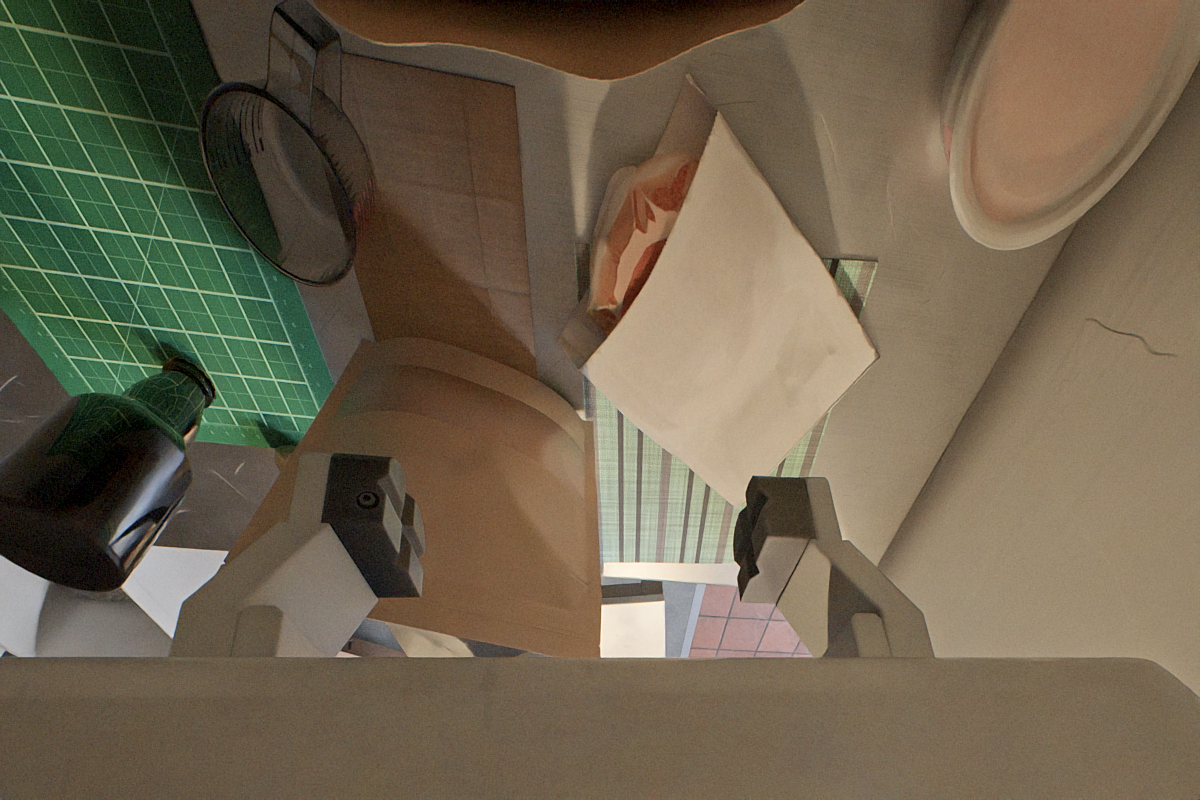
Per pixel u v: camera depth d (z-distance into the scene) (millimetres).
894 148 318
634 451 466
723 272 325
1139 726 71
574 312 376
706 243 314
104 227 327
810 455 478
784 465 485
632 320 344
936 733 67
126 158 303
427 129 299
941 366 423
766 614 1777
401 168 311
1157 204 318
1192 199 299
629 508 515
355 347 390
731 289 332
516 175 316
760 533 89
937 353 415
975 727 68
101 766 54
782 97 298
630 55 140
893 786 64
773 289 346
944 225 349
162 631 979
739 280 330
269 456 455
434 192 320
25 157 301
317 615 82
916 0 273
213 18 266
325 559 79
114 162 304
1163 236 314
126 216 323
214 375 398
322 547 78
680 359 363
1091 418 359
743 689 66
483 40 130
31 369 391
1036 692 71
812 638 100
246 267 346
